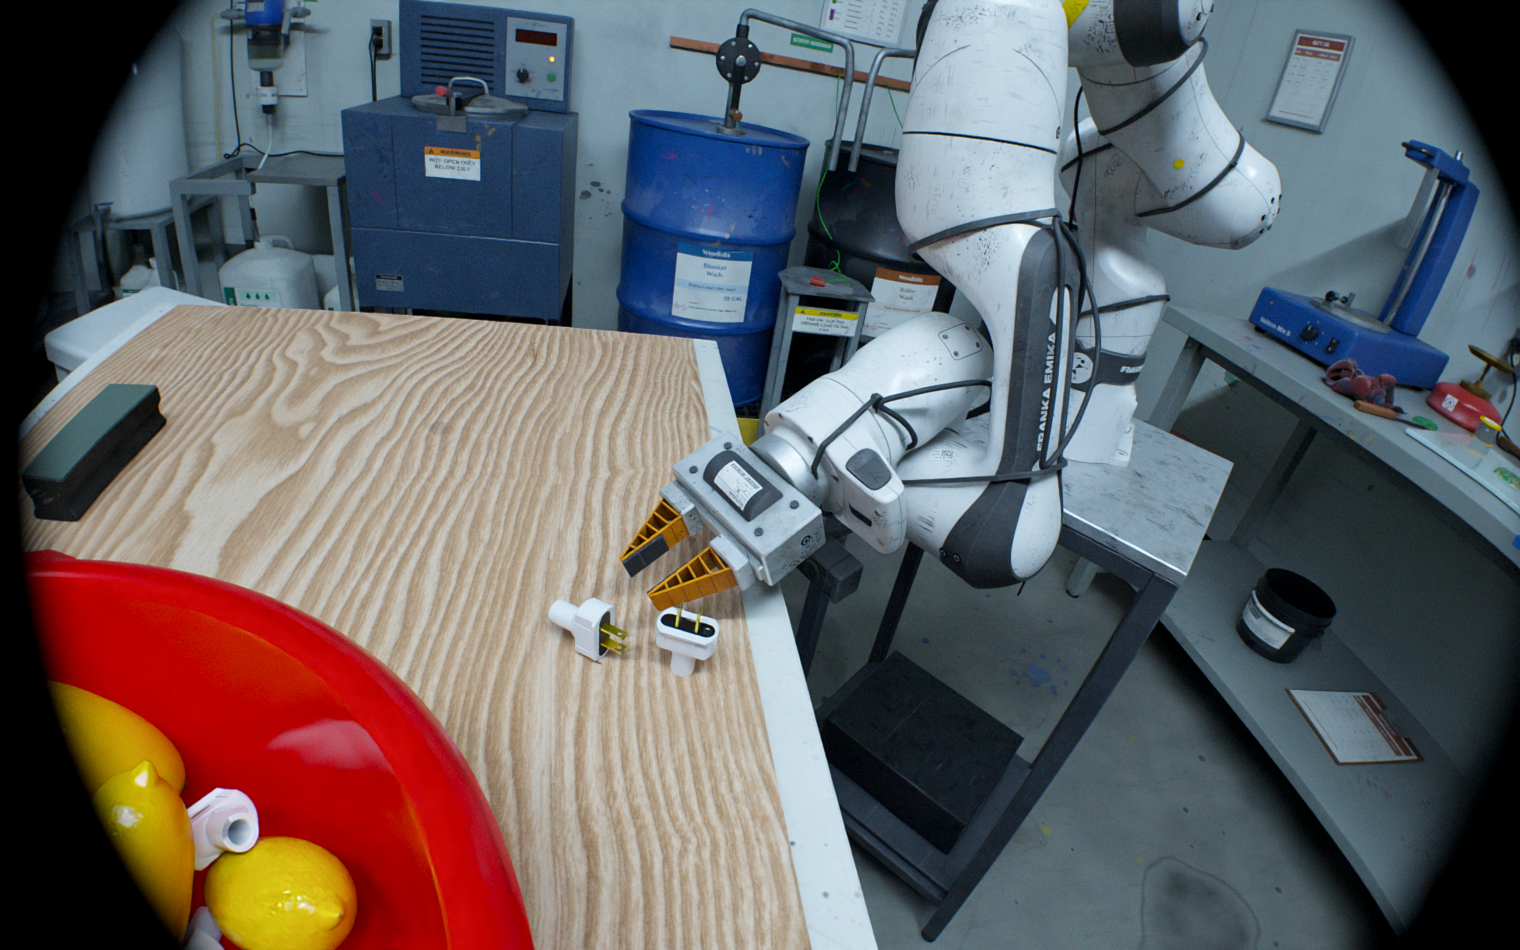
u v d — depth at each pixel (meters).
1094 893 1.225
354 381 0.656
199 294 1.921
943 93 0.415
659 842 0.330
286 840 0.236
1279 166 2.020
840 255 2.218
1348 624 1.771
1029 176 0.423
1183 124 0.582
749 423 2.332
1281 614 1.544
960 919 1.150
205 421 0.551
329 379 0.650
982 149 0.414
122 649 0.237
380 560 0.457
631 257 2.135
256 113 2.037
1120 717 1.637
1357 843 1.153
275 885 0.211
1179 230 0.679
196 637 0.237
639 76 2.253
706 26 2.205
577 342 0.828
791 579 1.871
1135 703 1.687
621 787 0.352
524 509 0.535
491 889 0.174
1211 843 1.351
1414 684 1.559
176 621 0.234
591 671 0.413
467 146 1.750
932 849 1.109
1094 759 1.511
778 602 0.500
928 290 2.243
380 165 1.726
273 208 2.219
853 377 0.469
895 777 1.121
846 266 2.218
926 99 0.426
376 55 2.039
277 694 0.238
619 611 0.460
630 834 0.330
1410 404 1.345
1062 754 0.811
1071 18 0.427
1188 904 1.222
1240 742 1.619
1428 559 1.555
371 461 0.550
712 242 2.004
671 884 0.313
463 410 0.646
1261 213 0.619
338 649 0.227
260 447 0.536
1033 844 1.302
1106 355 0.764
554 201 1.878
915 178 0.446
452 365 0.720
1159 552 0.676
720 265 2.054
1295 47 1.904
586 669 0.414
